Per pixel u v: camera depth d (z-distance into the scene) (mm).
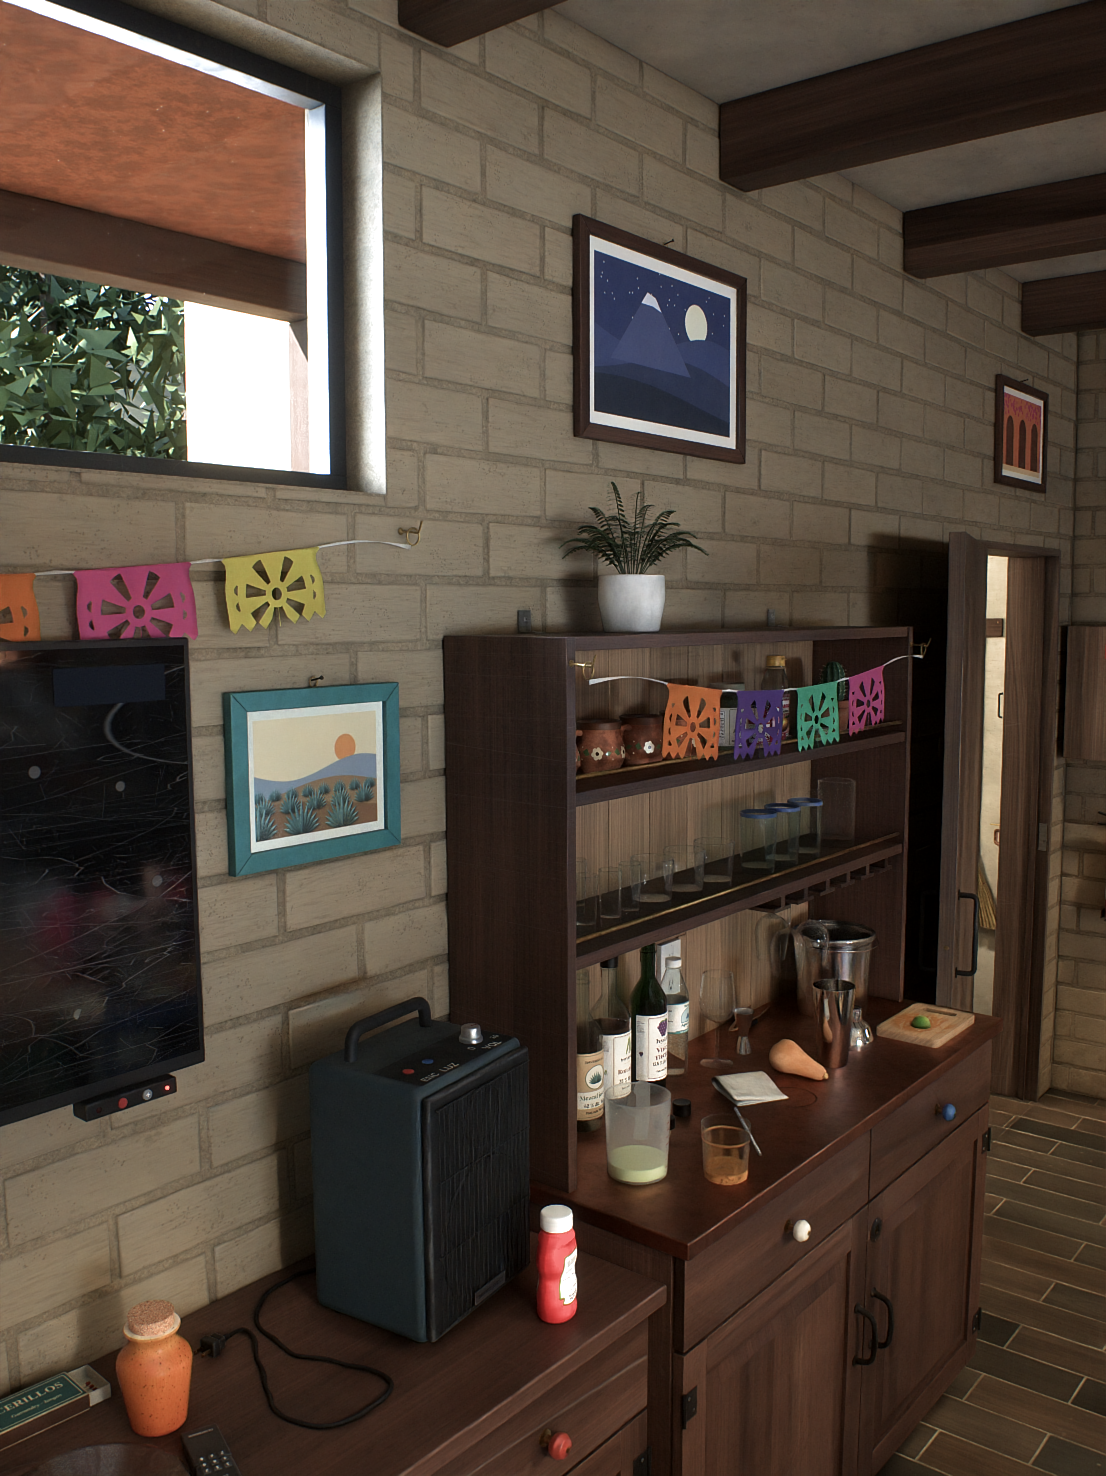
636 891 2407
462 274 2020
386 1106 1621
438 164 1961
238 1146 1781
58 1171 1562
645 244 2364
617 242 2298
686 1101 2284
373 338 1911
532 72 2116
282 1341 1659
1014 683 4541
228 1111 1764
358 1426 1480
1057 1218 3717
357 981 1946
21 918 1423
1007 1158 4141
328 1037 1902
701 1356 1891
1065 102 2148
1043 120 2233
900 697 2853
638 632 2156
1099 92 2101
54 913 1454
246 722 1724
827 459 3026
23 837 1419
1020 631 4510
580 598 2311
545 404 2205
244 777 1728
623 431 2349
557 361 2217
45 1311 1560
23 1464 1398
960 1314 2779
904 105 2312
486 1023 2050
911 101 2302
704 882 2483
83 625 1512
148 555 1612
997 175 2982
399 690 1972
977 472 3772
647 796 2489
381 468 1923
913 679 3490
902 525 3374
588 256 2234
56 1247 1565
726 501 2679
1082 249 3053
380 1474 1394
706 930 2693
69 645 1449
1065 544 4465
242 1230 1799
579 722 2125
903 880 2889
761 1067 2510
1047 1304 3247
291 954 1837
